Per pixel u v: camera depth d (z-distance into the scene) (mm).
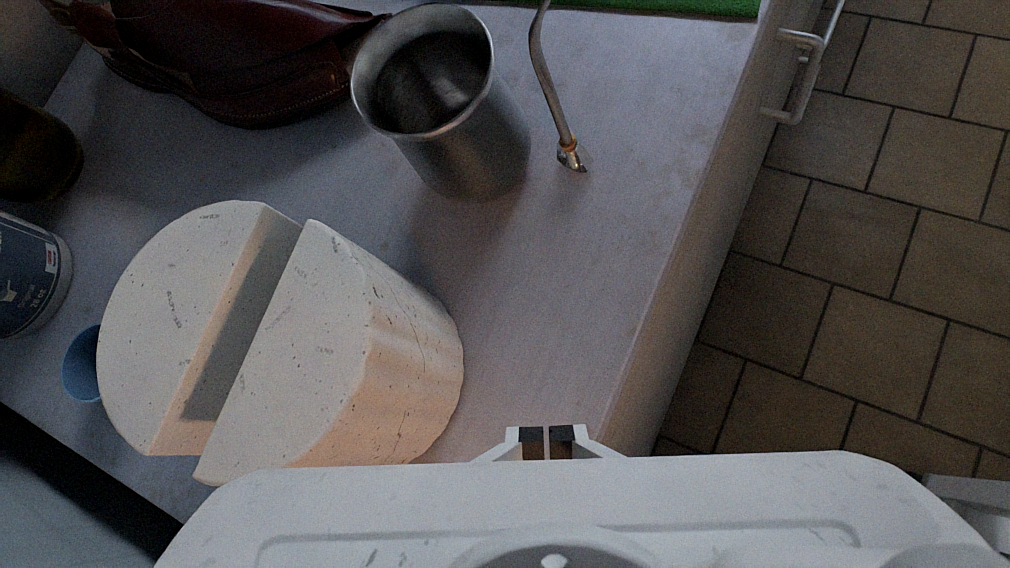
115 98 517
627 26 410
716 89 381
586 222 378
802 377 1144
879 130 1238
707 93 381
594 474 174
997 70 1212
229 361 297
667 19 404
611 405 350
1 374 462
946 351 1096
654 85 392
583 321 360
